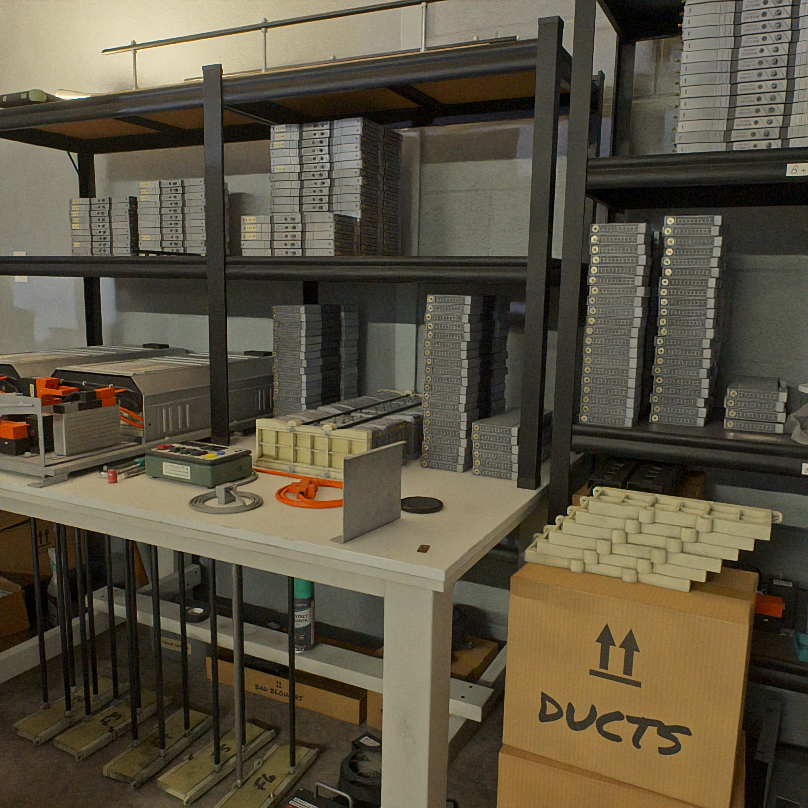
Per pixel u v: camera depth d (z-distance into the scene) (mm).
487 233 1988
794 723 1820
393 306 2143
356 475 1191
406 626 1226
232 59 2265
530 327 1475
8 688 2124
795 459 1306
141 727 1954
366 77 1560
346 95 1817
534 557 1332
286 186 1879
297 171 1865
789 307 1695
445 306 1610
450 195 2020
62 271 2046
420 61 1504
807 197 1580
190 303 2476
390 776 1285
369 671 1812
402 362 2142
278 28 2179
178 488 1480
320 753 1863
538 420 1498
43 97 2025
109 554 1932
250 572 2528
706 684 1139
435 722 1258
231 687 2158
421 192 2057
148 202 2242
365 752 1717
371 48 2058
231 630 2010
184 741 1856
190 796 1658
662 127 1759
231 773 1779
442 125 1921
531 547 1356
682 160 1315
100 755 1834
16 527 2469
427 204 2053
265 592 2512
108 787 1718
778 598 1484
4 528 2434
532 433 1505
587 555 1277
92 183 2500
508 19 1882
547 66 1388
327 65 1600
